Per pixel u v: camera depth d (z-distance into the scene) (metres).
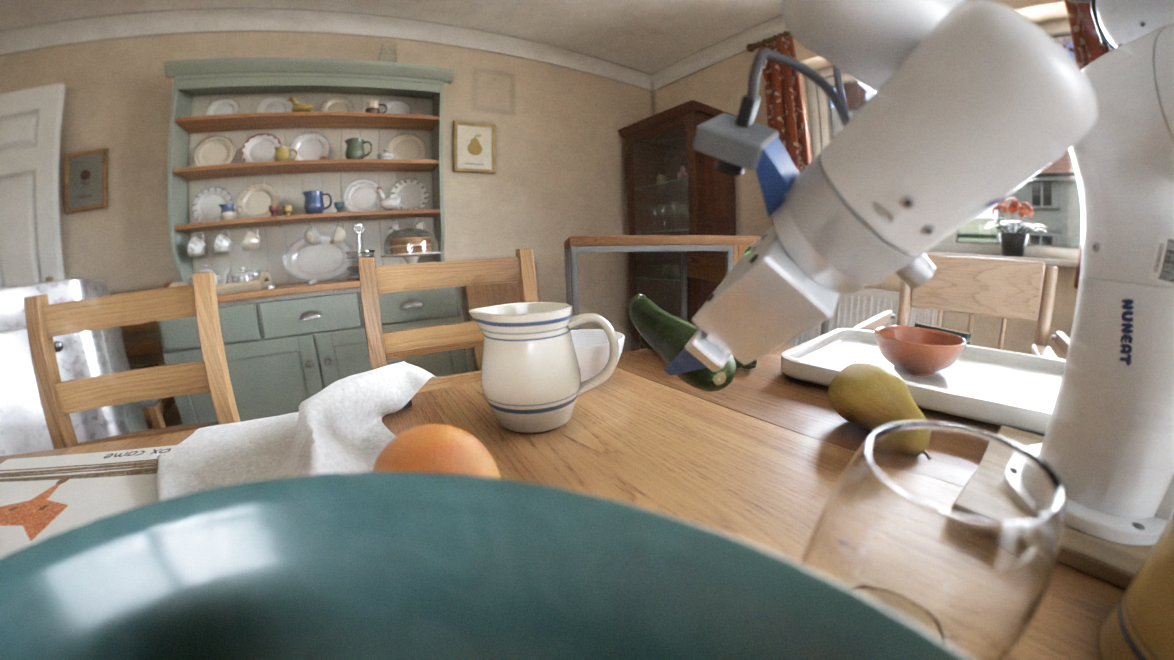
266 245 1.469
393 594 0.105
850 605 0.060
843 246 0.154
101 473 0.179
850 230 0.147
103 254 0.999
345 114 1.431
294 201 1.513
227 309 1.116
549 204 2.349
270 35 1.259
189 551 0.077
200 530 0.083
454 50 1.826
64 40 0.610
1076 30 0.607
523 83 2.103
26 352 0.316
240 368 1.170
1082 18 0.567
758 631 0.072
